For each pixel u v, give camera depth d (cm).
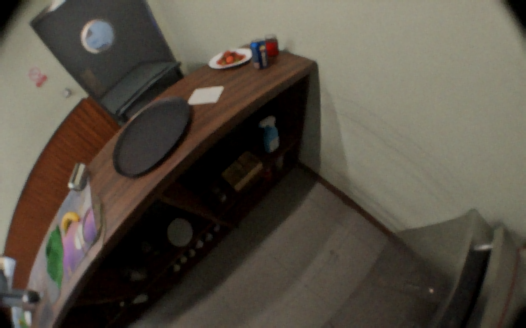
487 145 21.1
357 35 37.2
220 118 45.2
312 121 91.9
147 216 70.0
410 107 41.3
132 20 82.8
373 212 107.8
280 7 45.4
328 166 114.5
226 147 89.0
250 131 96.6
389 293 56.0
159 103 54.2
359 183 98.9
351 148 82.9
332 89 64.1
